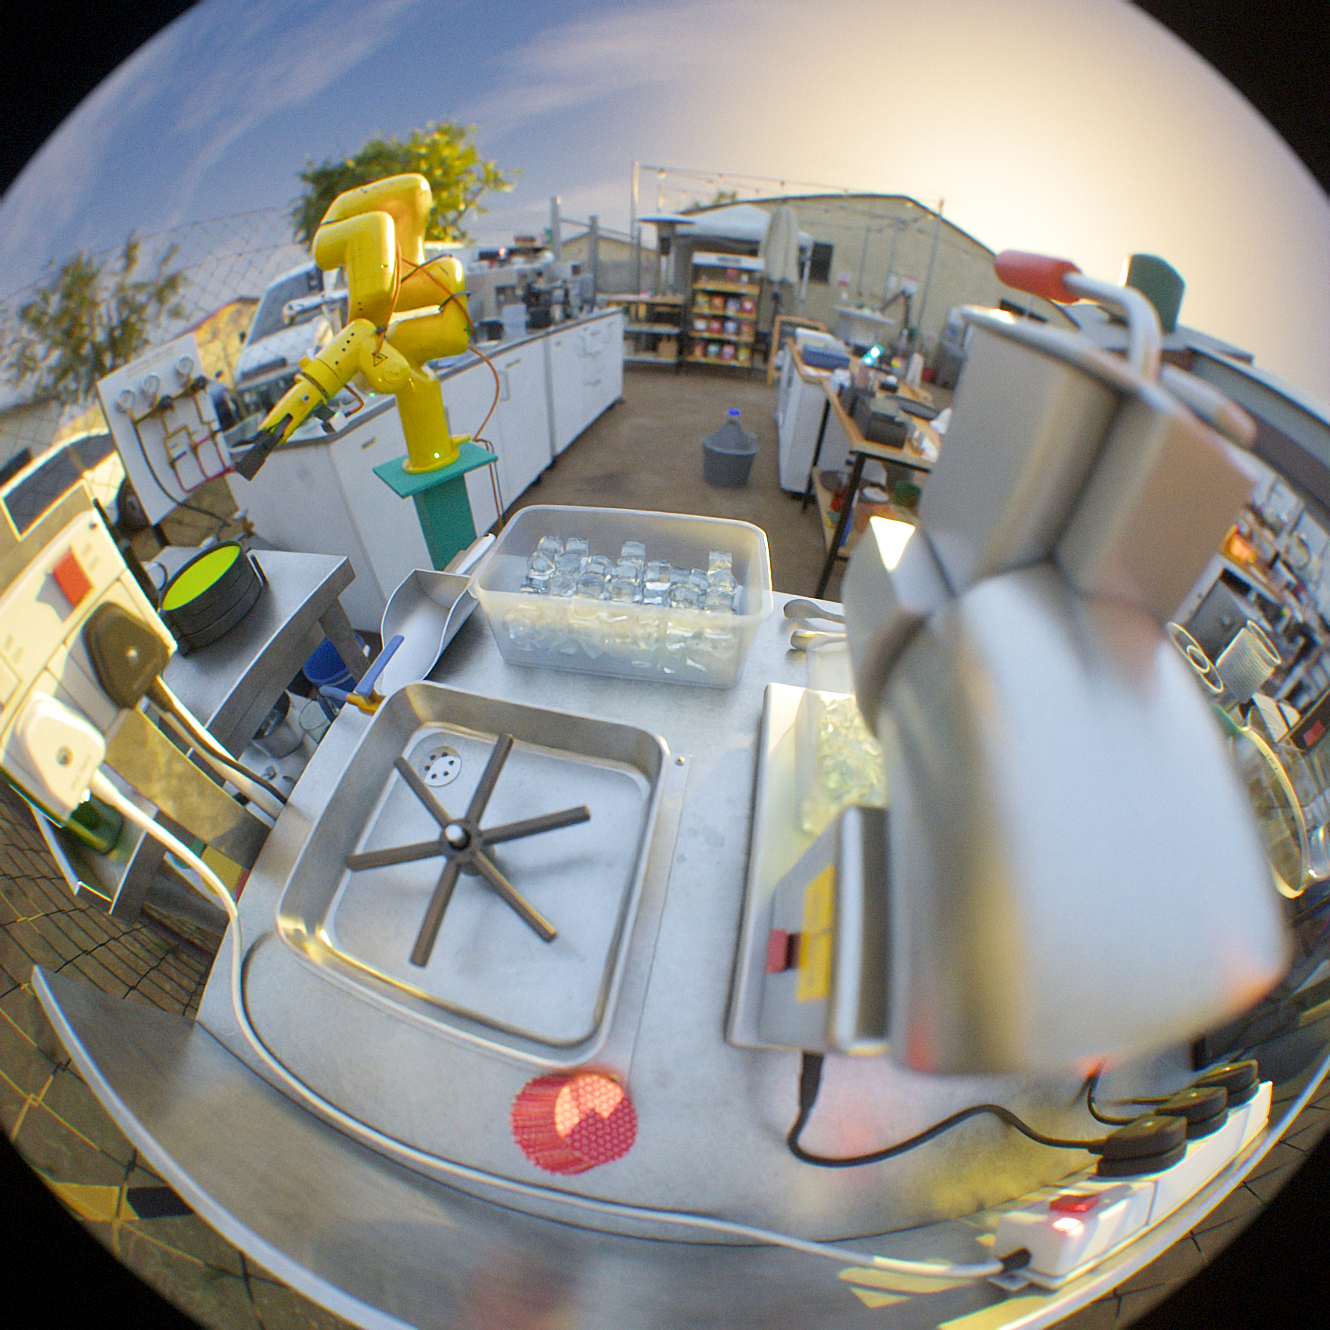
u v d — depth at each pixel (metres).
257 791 0.305
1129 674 0.085
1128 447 0.079
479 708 0.359
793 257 4.049
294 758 0.769
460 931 0.269
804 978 0.173
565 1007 0.241
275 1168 0.072
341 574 0.542
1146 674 0.083
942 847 0.109
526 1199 0.146
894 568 0.174
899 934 0.117
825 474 2.138
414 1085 0.192
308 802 0.326
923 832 0.121
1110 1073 0.157
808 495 2.343
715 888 0.313
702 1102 0.206
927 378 6.796
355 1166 0.117
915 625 0.163
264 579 0.508
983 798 0.102
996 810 0.096
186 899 0.299
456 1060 0.211
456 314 0.614
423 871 0.295
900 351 4.327
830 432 2.188
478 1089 0.199
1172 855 0.053
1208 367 3.584
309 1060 0.182
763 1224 0.137
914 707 0.147
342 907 0.264
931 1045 0.077
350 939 0.249
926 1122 0.178
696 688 0.441
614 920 0.286
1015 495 0.120
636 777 0.363
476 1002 0.236
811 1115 0.196
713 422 3.456
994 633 0.123
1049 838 0.079
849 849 0.179
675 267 5.544
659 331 4.288
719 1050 0.232
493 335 1.707
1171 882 0.050
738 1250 0.119
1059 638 0.105
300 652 0.588
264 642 0.427
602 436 3.121
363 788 0.311
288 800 0.324
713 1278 0.088
